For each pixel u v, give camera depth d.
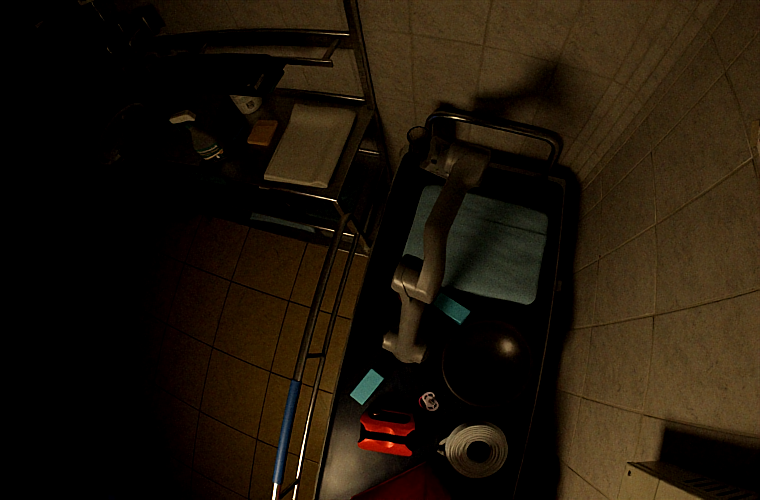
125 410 1.303
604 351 0.764
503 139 1.198
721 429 0.324
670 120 0.658
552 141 1.064
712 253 0.461
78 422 1.159
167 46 0.878
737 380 0.331
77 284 1.531
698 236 0.509
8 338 0.948
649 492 0.322
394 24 0.794
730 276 0.406
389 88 1.050
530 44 0.779
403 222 1.050
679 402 0.436
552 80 0.879
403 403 0.863
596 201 1.062
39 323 1.336
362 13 0.768
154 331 1.530
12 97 1.031
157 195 1.460
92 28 1.047
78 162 1.891
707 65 0.514
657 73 0.698
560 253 1.341
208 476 1.266
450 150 0.562
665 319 0.553
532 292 0.914
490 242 0.955
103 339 1.440
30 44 0.691
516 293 0.910
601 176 1.056
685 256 0.538
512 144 1.214
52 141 1.652
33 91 1.203
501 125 1.059
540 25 0.715
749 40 0.381
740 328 0.357
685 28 0.557
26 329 1.107
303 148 1.053
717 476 0.287
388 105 1.138
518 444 0.836
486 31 0.772
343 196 1.396
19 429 0.884
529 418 0.868
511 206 1.004
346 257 1.810
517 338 0.888
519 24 0.727
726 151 0.455
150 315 1.563
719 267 0.437
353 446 0.804
